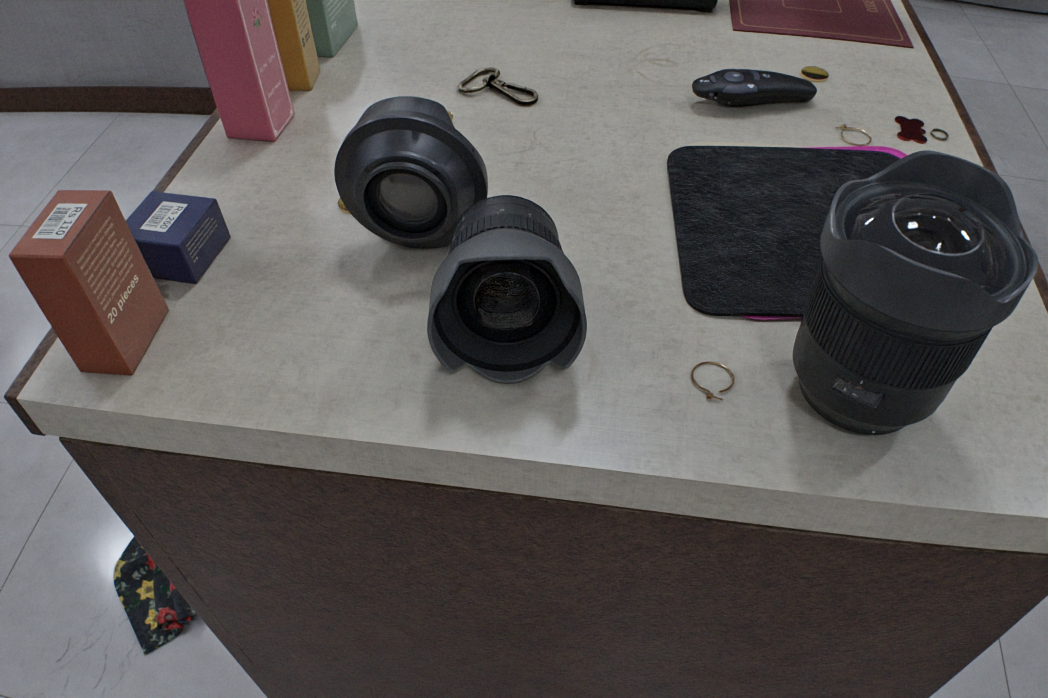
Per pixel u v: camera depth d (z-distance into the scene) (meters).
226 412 0.433
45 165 2.263
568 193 0.564
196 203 0.508
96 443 0.469
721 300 0.478
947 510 0.382
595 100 0.650
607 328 0.470
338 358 0.458
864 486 0.391
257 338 0.471
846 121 0.622
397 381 0.445
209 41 0.557
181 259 0.488
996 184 0.347
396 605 0.586
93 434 0.459
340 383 0.445
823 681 0.573
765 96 0.622
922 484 0.391
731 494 0.400
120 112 2.452
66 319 0.418
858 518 0.399
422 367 0.452
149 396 0.442
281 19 0.622
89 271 0.404
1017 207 2.025
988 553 0.407
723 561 0.455
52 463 1.528
